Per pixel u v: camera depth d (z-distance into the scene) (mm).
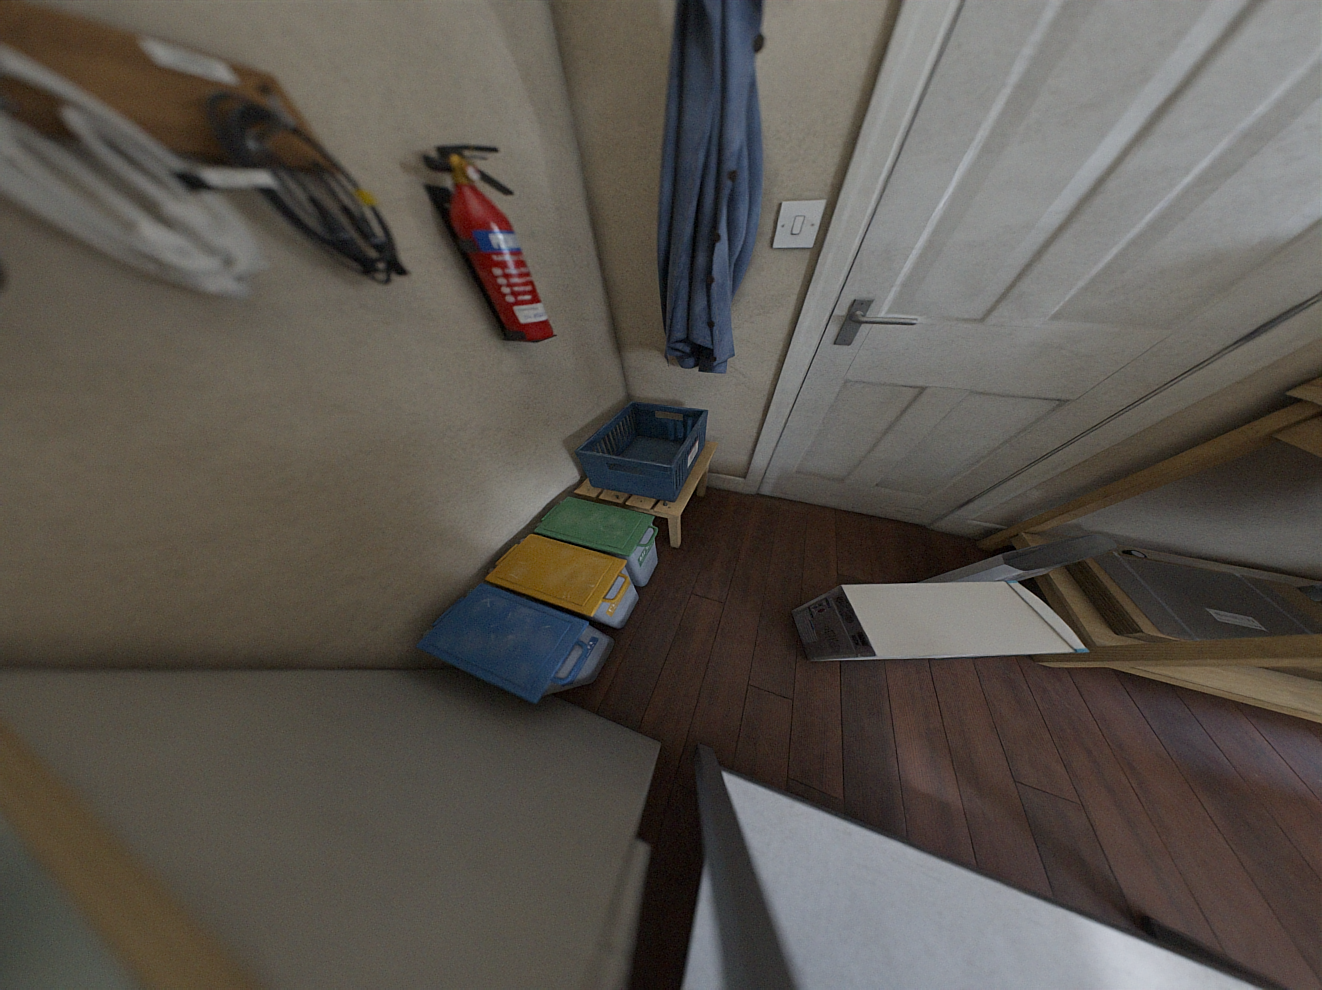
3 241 207
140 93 224
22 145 204
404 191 388
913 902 443
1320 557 858
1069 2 368
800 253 641
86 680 264
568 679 523
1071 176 466
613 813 354
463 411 557
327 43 301
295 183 310
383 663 567
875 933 424
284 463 365
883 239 585
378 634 540
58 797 166
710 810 383
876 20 409
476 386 565
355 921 162
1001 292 604
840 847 484
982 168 486
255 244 269
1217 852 593
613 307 873
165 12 231
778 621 966
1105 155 445
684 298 648
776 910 439
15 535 240
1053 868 581
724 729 753
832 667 860
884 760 705
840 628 685
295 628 426
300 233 291
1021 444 847
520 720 544
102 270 239
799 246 626
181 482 303
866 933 424
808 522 1306
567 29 491
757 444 1147
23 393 227
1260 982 411
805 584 1070
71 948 121
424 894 188
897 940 419
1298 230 449
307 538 407
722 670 857
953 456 951
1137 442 751
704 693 814
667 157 476
